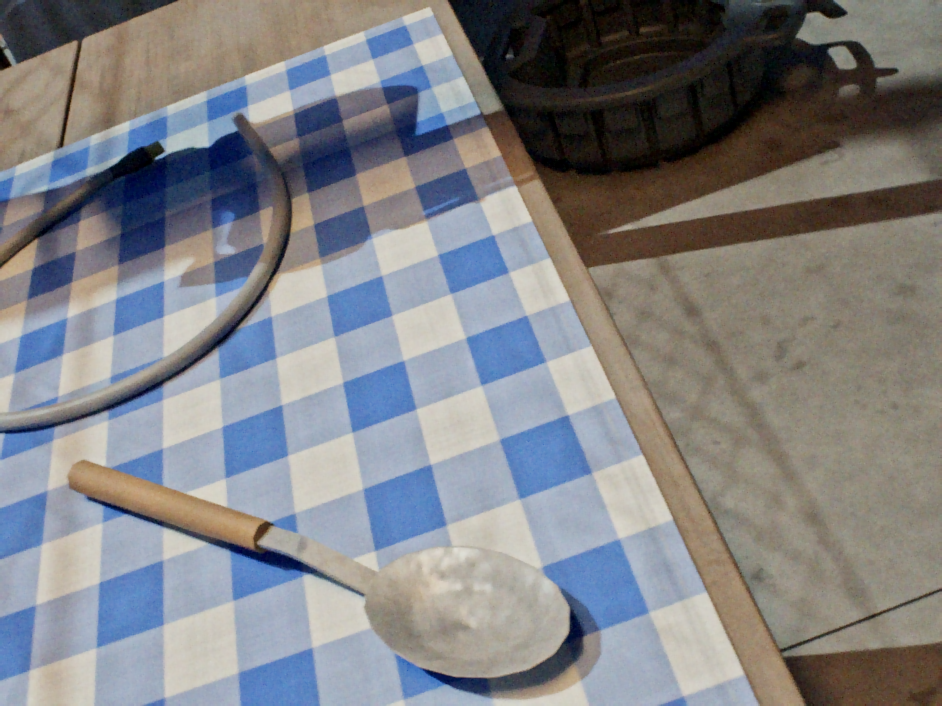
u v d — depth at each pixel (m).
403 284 0.472
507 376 0.413
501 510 0.367
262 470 0.413
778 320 1.547
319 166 0.565
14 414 0.471
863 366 1.441
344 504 0.389
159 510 0.395
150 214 0.580
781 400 1.440
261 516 0.396
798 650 1.178
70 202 0.602
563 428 0.386
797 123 1.872
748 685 0.297
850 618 1.187
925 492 1.274
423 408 0.413
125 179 0.618
